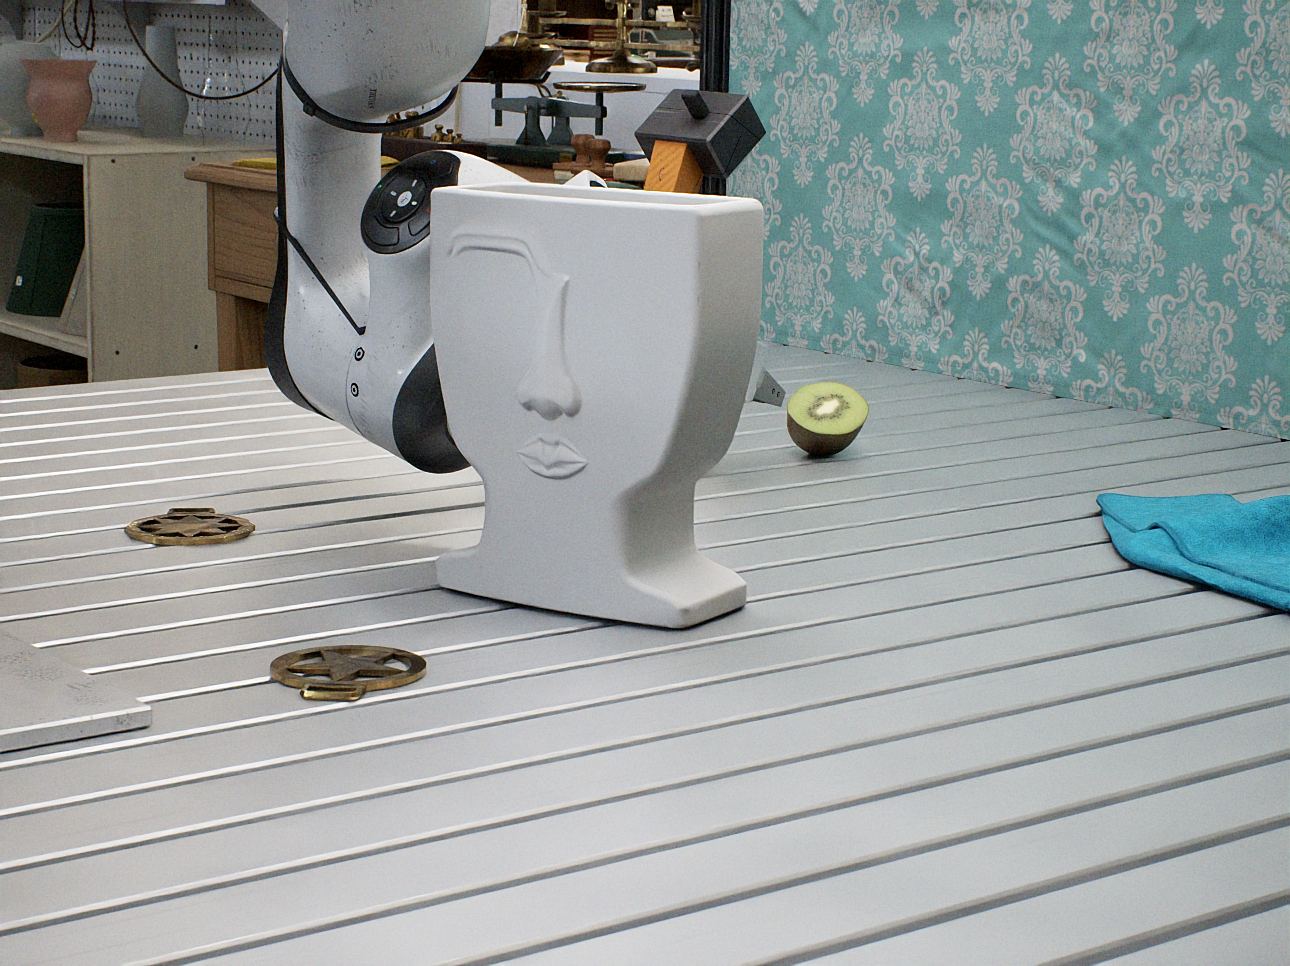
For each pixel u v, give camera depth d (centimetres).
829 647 122.9
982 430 184.5
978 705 113.4
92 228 415.7
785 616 128.8
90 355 419.9
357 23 133.8
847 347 220.5
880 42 213.3
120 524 147.3
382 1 133.1
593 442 125.4
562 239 124.5
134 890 88.4
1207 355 188.4
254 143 448.9
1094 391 197.8
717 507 155.4
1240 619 130.9
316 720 109.1
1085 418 190.6
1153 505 155.7
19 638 117.8
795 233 224.5
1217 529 142.3
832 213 220.3
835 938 85.3
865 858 93.4
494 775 102.0
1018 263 203.0
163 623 124.9
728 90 229.8
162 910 86.6
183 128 475.5
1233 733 109.8
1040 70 199.0
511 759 104.1
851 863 92.9
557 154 314.2
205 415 184.4
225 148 434.3
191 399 192.3
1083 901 89.1
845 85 217.3
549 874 91.6
